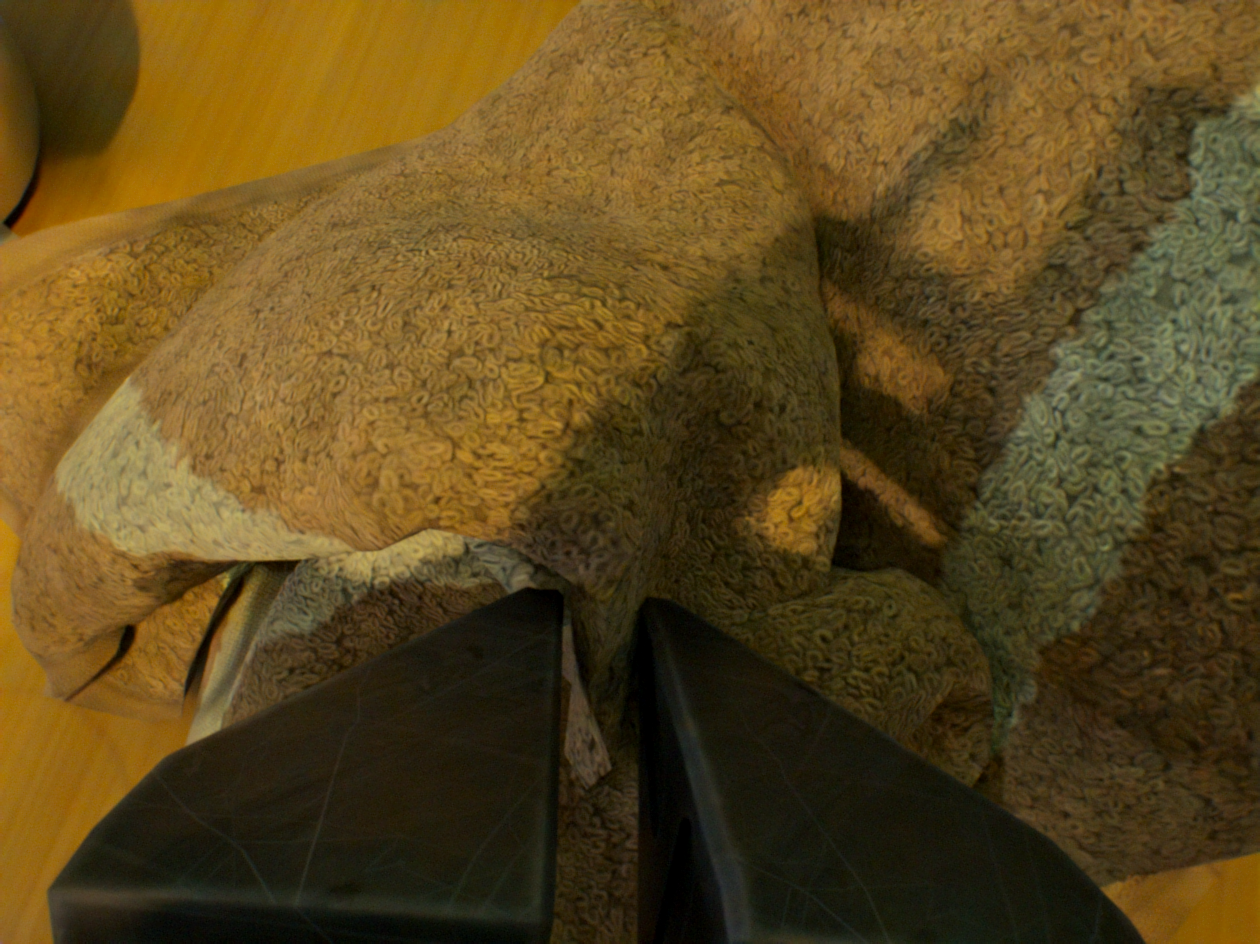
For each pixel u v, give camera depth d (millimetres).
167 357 119
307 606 113
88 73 216
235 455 94
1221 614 92
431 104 204
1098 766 104
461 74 205
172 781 52
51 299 149
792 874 51
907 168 118
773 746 69
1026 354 102
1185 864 107
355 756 58
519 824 52
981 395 105
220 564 115
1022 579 104
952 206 111
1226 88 96
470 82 204
